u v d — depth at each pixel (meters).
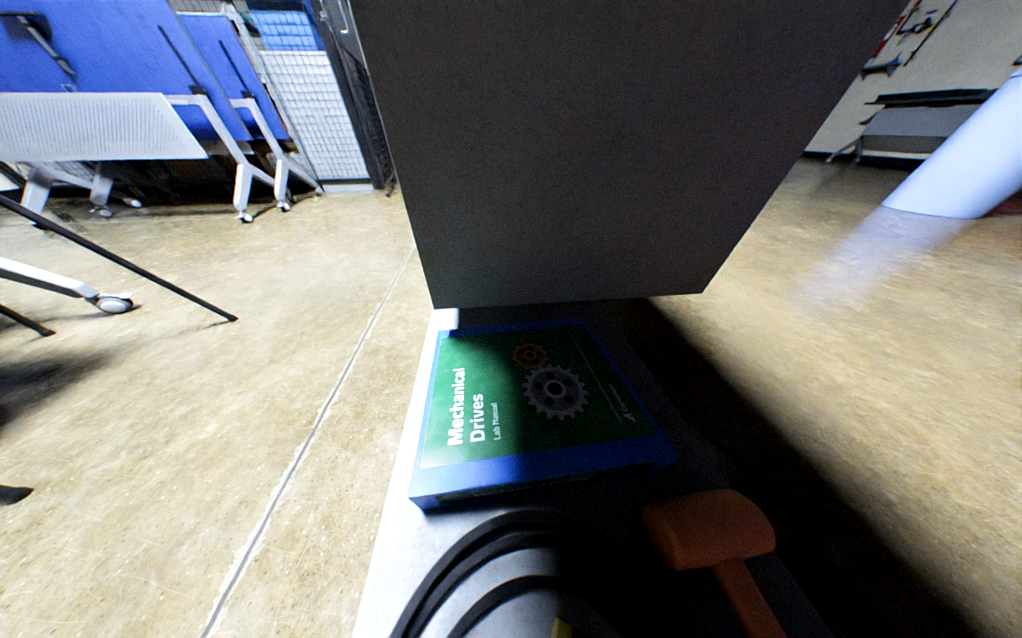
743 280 0.972
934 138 3.206
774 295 0.885
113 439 0.492
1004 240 1.276
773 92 0.228
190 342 0.714
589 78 0.210
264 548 0.362
